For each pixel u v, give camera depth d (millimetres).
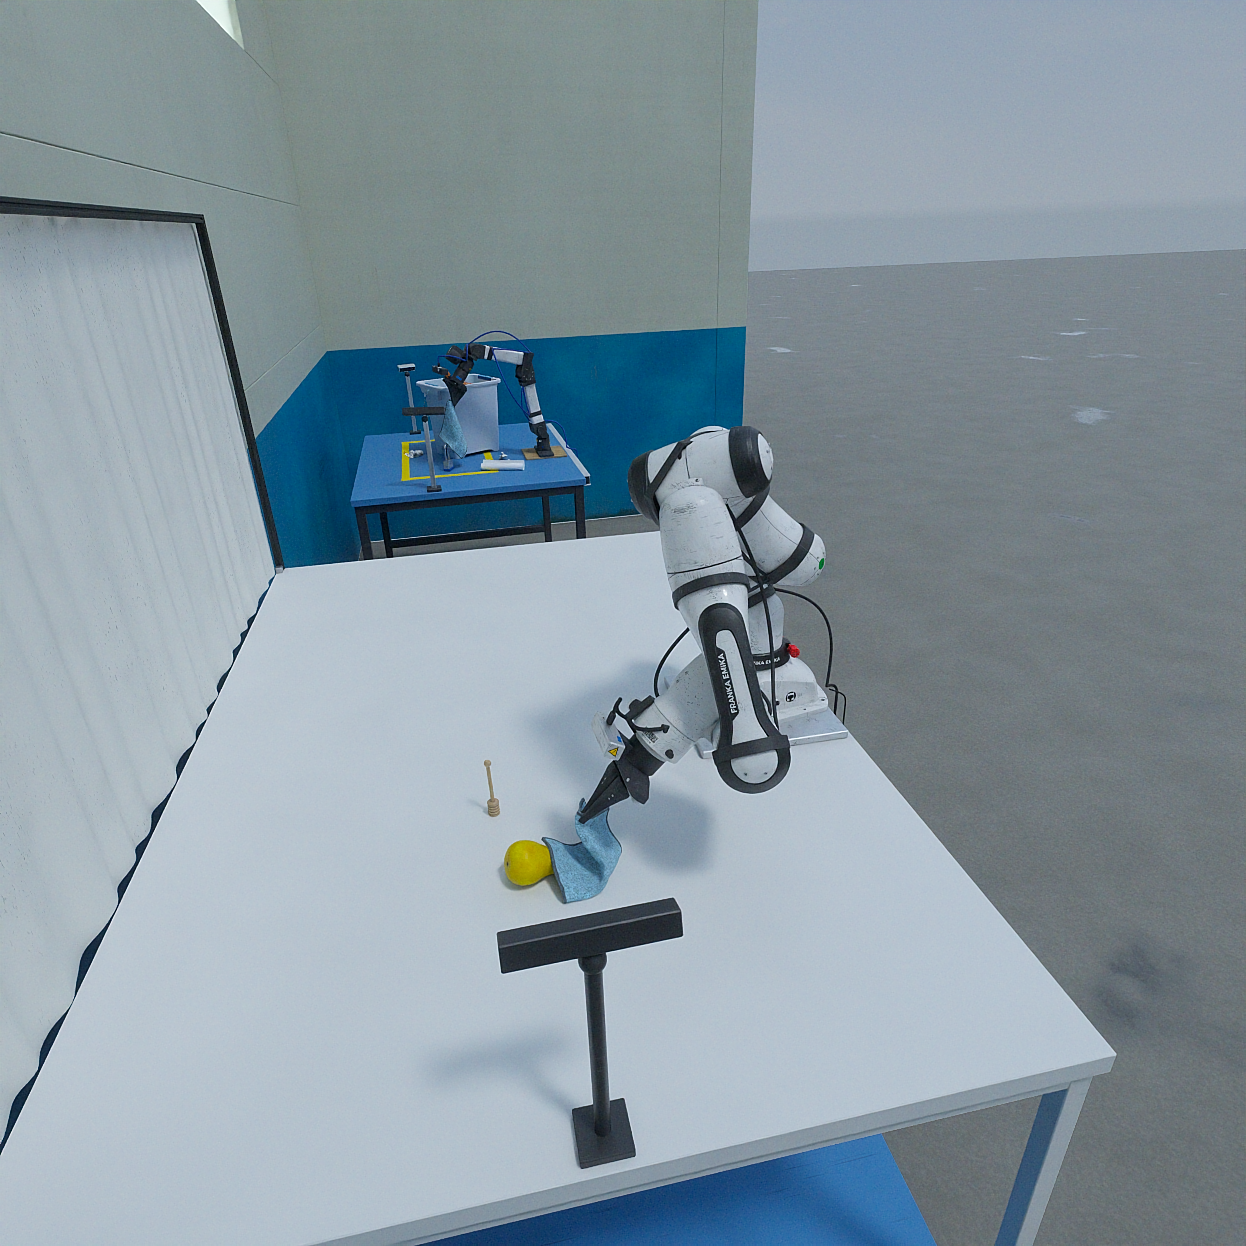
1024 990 1017
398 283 4611
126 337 1499
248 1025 1006
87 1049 983
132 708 1340
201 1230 799
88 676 1201
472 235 4589
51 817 1062
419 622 2041
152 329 1631
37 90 1386
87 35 1642
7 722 993
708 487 1113
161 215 1695
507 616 2057
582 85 4395
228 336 2098
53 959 1016
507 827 1327
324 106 4185
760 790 1072
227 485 2022
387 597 2189
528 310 4825
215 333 2059
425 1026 997
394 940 1121
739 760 1051
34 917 987
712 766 1459
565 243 4713
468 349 3519
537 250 4696
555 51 4302
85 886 1123
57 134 1444
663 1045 964
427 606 2128
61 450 1197
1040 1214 1093
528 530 4716
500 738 1561
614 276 4850
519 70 4303
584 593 2173
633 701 1229
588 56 4345
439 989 1046
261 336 2943
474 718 1629
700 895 1179
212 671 1762
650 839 1290
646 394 5198
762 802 1364
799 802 1361
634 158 4603
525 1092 917
